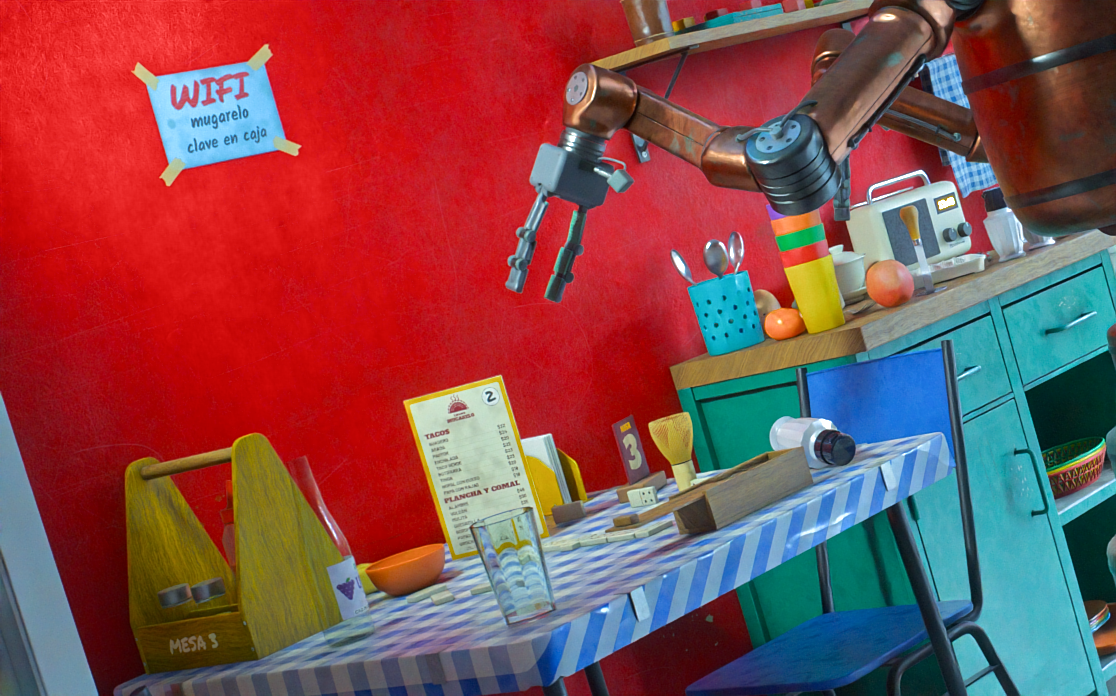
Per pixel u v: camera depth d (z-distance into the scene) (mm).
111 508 2837
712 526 2706
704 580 2547
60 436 2796
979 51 3117
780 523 2672
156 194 2974
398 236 3303
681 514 2730
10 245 2785
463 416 3022
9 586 2092
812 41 4191
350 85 3277
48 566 2125
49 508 2766
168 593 2781
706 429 3724
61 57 2890
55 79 2877
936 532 3598
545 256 3540
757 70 4046
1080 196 3083
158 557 2833
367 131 3289
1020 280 3873
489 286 3432
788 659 3222
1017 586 3748
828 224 4135
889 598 3604
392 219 3299
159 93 3004
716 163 2879
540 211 3000
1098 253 4142
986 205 3950
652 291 3725
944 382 3339
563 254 3059
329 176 3217
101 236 2894
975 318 3869
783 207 2846
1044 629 3792
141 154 2965
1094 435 4262
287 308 3117
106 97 2936
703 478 3005
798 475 2837
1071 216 3110
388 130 3322
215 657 2715
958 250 4254
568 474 3280
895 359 3416
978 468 3720
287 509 2752
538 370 3485
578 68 3027
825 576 3472
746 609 3755
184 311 2979
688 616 3659
